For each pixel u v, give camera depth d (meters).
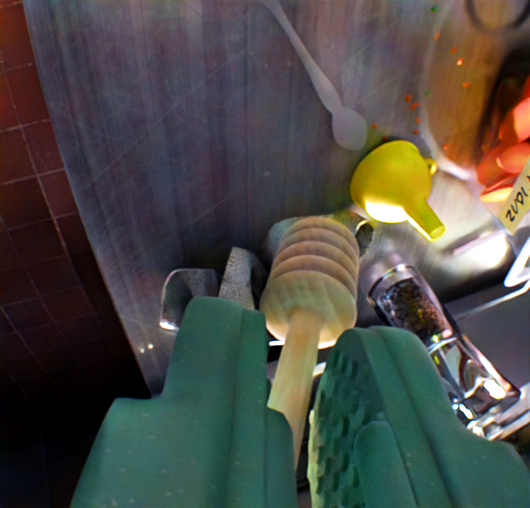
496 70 0.276
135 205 0.254
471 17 0.236
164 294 0.295
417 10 0.224
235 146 0.250
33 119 0.969
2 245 1.179
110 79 0.196
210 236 0.293
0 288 1.282
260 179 0.274
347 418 0.053
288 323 0.089
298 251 0.093
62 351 1.607
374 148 0.290
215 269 0.318
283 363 0.074
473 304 0.503
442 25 0.236
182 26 0.190
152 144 0.230
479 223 0.408
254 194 0.281
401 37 0.234
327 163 0.285
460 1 0.227
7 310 1.356
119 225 0.259
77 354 1.652
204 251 0.301
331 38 0.221
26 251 1.229
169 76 0.206
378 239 0.364
